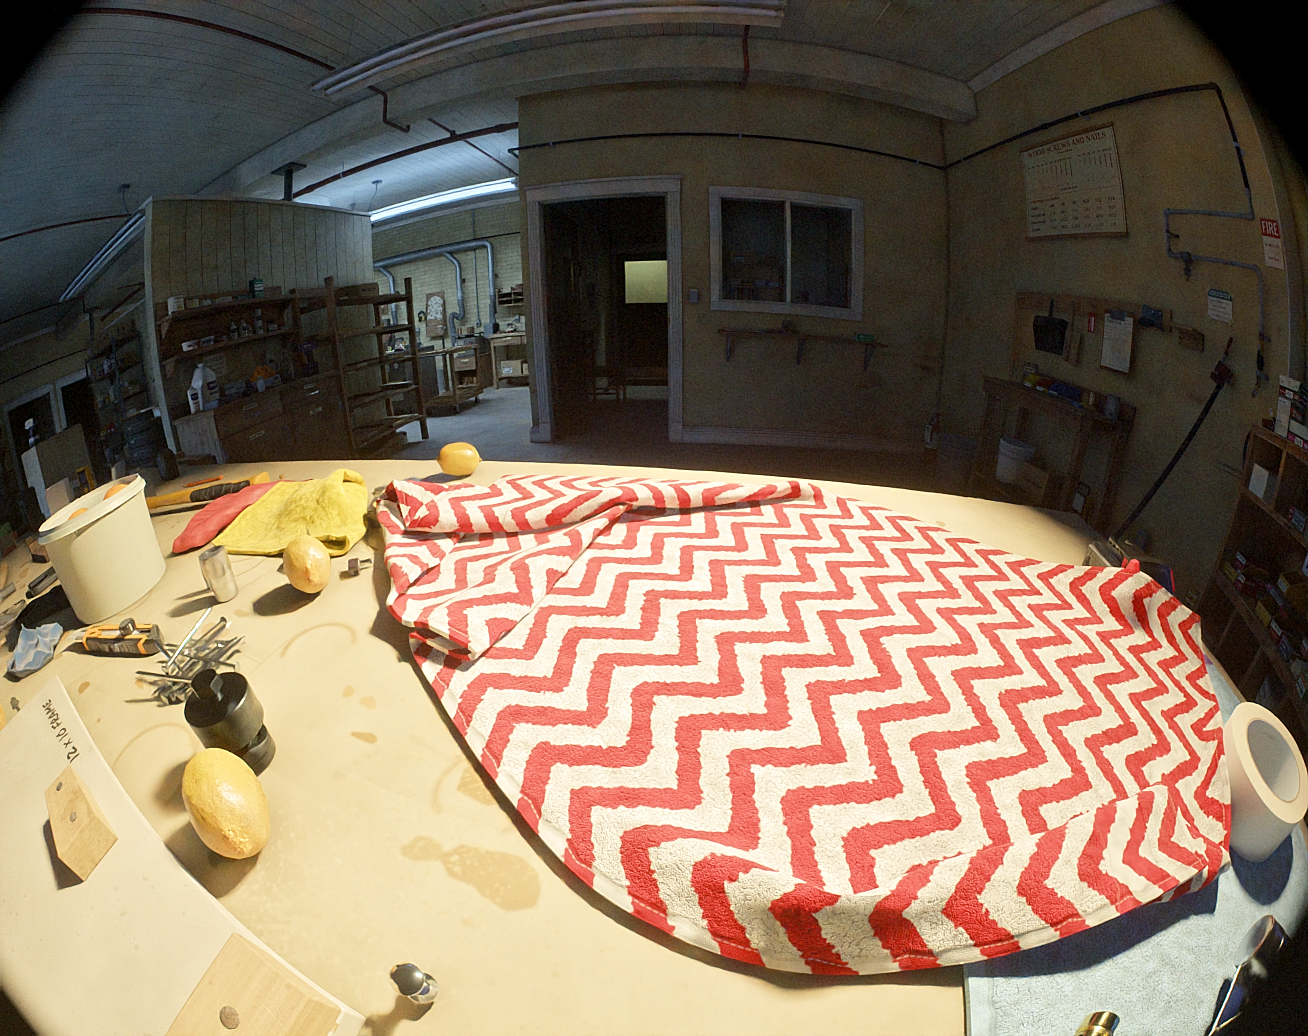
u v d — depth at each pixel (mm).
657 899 146
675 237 3169
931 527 429
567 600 337
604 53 2053
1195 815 93
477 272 6884
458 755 218
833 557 381
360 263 3567
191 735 200
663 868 154
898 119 2383
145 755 174
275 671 264
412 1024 96
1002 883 112
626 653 283
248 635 297
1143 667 204
